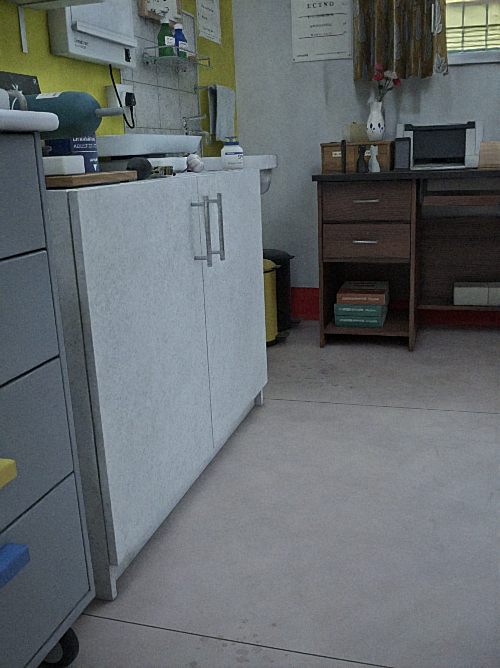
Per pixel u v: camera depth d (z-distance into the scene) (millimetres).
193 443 1650
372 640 1177
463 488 1692
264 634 1205
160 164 1763
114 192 1222
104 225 1191
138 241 1323
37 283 950
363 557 1423
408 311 3212
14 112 856
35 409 956
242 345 2008
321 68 3116
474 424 2078
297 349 2951
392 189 2698
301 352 2904
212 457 1921
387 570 1375
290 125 3226
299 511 1619
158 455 1452
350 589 1320
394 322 3020
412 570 1371
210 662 1142
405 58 2975
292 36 3108
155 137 1765
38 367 965
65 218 1118
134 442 1338
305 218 3326
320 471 1818
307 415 2209
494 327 3169
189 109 2705
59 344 1010
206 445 1739
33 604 965
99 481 1247
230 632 1214
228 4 3105
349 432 2061
